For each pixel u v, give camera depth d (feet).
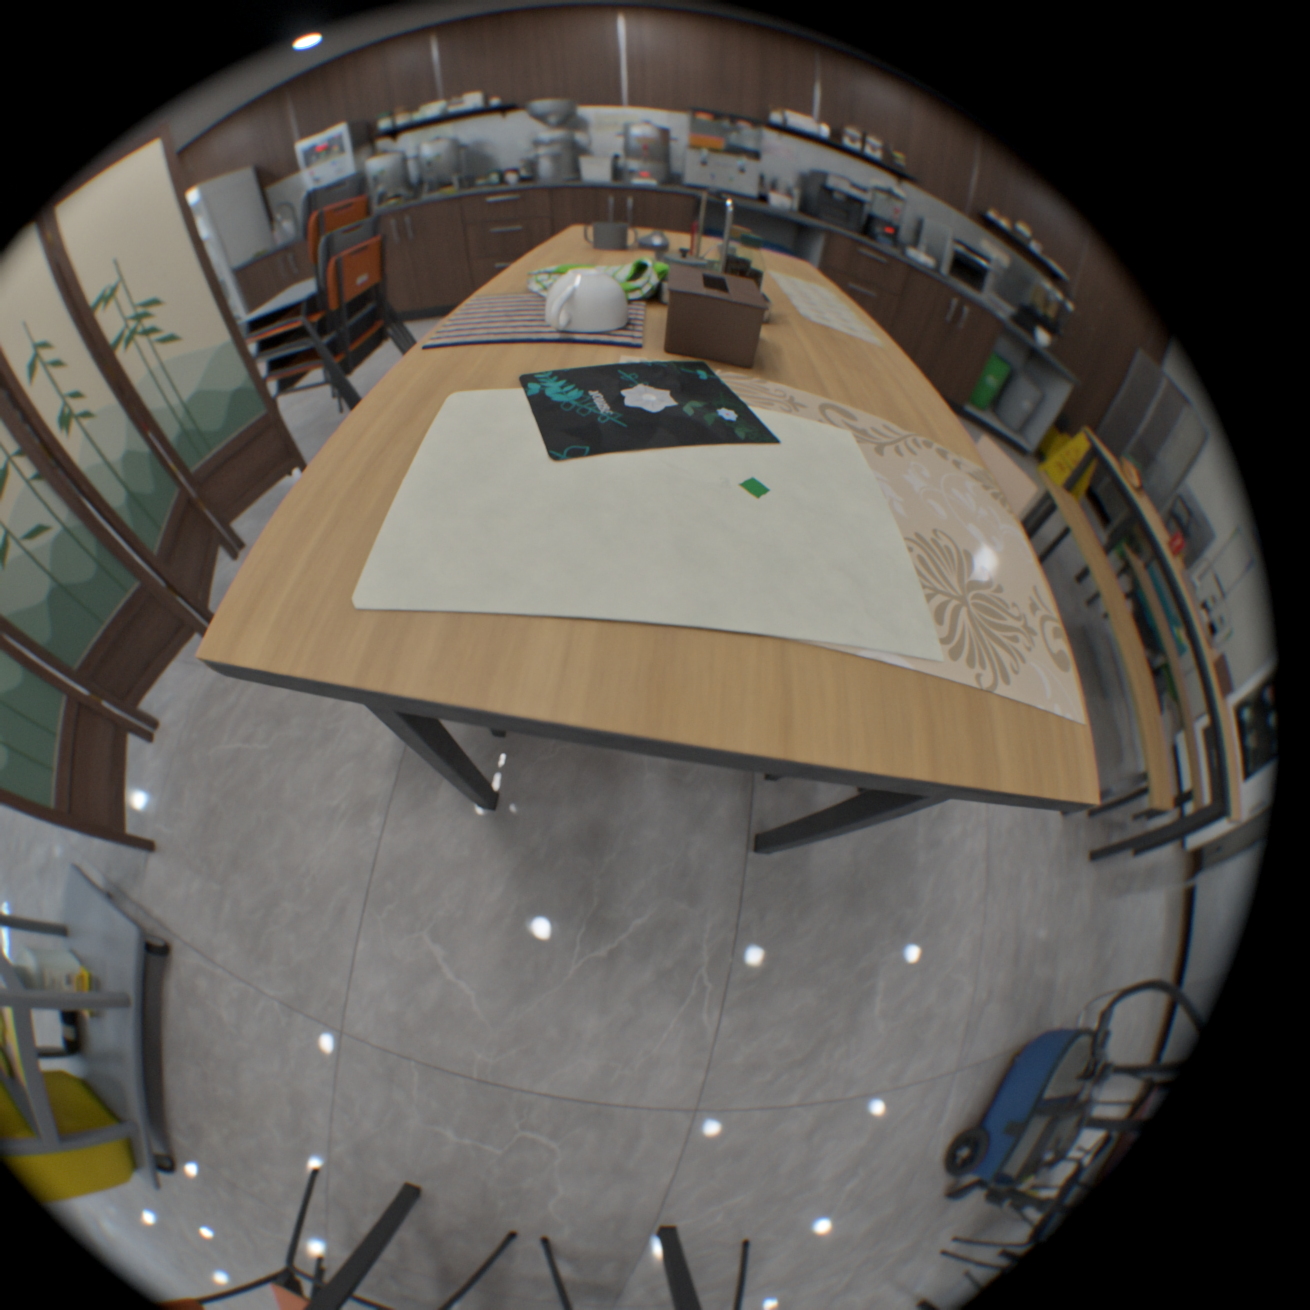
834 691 0.738
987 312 3.069
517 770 3.239
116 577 2.389
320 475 1.046
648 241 2.070
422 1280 1.378
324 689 0.811
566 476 0.961
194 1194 1.389
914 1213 1.174
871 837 2.889
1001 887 2.544
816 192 3.086
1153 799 1.273
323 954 2.728
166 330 1.900
